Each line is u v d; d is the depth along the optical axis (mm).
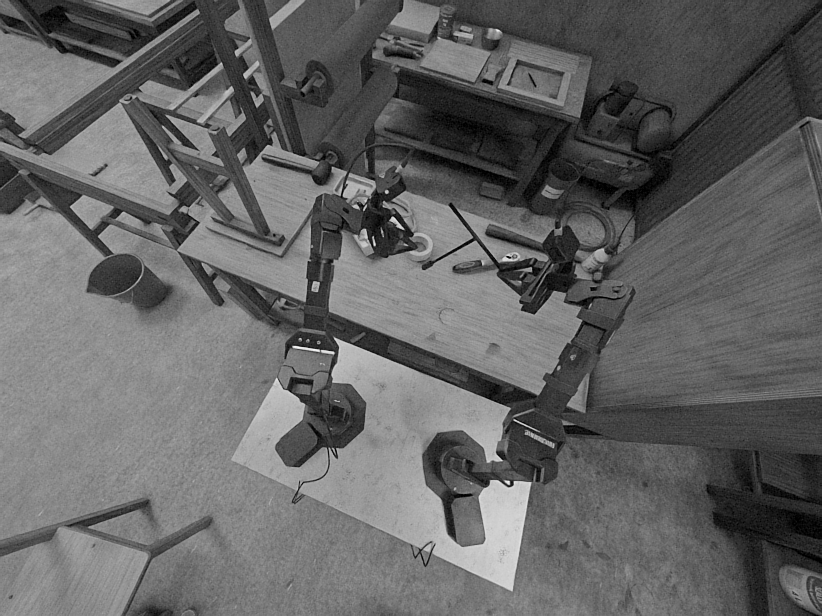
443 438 881
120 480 1473
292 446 813
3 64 2715
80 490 1449
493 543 791
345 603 1327
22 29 2944
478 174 2447
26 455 1497
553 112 1617
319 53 1031
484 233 1150
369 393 932
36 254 1954
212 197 954
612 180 2155
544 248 442
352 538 1423
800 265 512
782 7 1451
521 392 1189
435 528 798
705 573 1436
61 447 1518
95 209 2121
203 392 1658
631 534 1485
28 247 1972
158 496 1454
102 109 1613
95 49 2628
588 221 2299
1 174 2102
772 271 551
